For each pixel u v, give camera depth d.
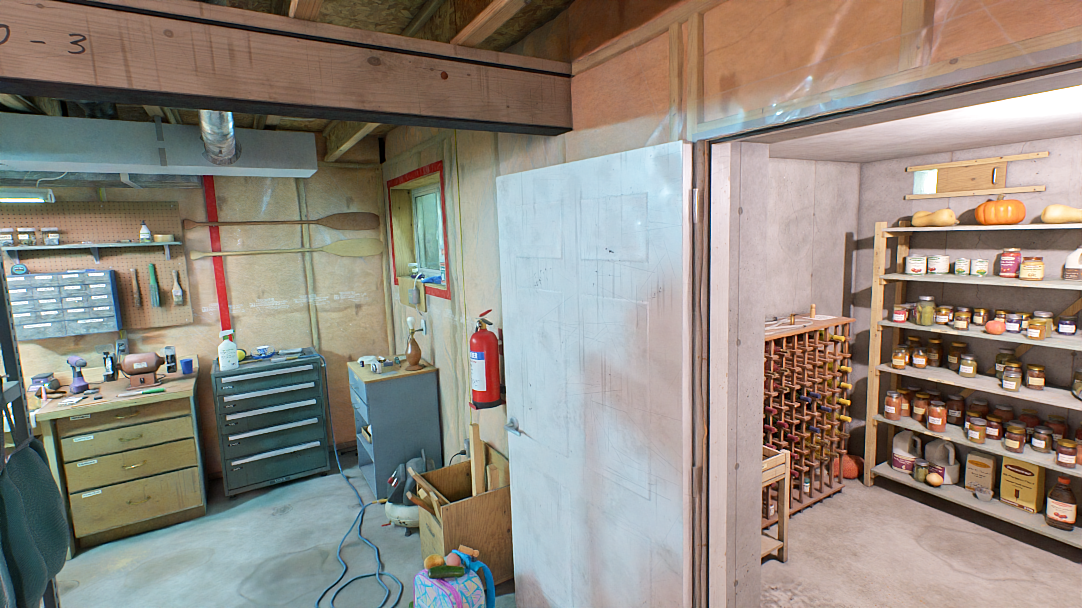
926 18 0.960
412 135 3.649
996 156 3.030
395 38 1.569
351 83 1.526
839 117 1.140
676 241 1.454
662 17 1.497
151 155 2.495
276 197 3.975
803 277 3.448
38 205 3.270
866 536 2.941
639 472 1.669
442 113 1.674
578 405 1.890
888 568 2.671
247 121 3.675
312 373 3.773
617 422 1.726
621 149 1.709
